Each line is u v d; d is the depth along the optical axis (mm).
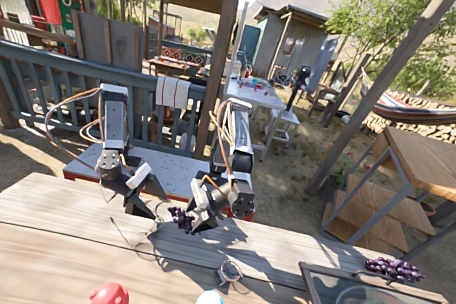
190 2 5594
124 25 1605
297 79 2822
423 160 1046
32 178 752
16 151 1904
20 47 1720
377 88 1576
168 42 6130
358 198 1511
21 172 1695
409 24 4245
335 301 536
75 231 607
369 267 684
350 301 542
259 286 573
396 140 1278
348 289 568
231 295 539
